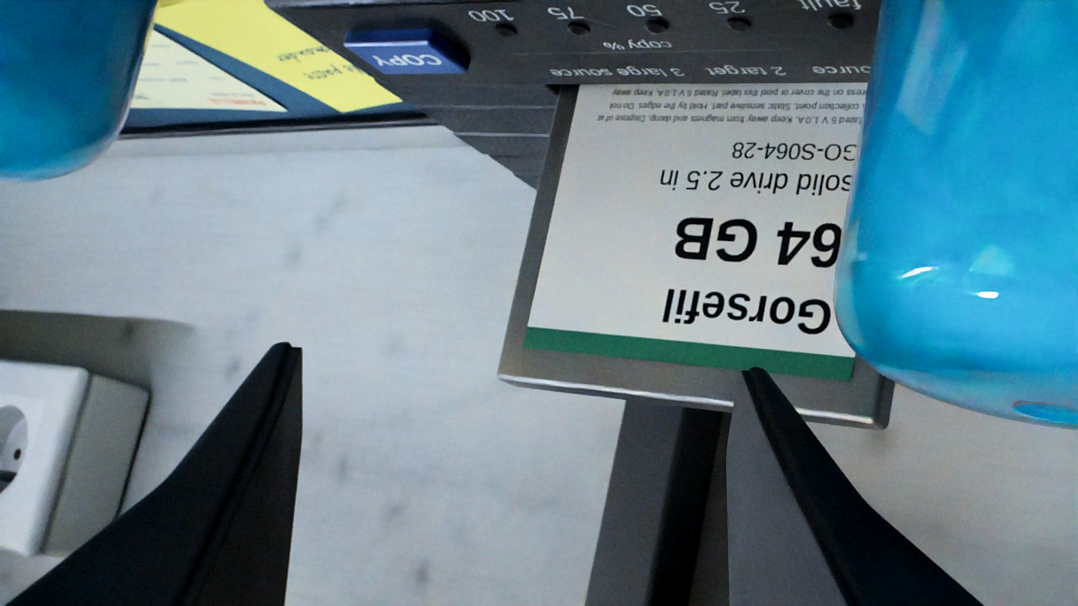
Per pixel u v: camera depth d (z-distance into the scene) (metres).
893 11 0.102
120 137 0.559
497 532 0.454
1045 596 0.352
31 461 0.538
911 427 0.386
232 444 0.113
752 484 0.133
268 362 0.127
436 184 0.517
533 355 0.219
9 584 0.589
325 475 0.505
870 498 0.386
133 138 0.555
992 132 0.089
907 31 0.098
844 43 0.190
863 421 0.192
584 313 0.216
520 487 0.454
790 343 0.199
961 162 0.090
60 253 0.640
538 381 0.217
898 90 0.097
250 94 0.484
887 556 0.111
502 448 0.463
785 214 0.205
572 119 0.228
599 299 0.216
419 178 0.523
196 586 0.096
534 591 0.439
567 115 0.229
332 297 0.530
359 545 0.486
